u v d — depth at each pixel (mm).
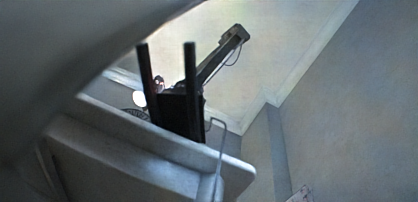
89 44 101
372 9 1300
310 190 868
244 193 1900
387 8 1123
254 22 1901
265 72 2290
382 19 1159
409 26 897
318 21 1844
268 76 2323
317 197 1232
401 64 923
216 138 2485
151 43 2041
